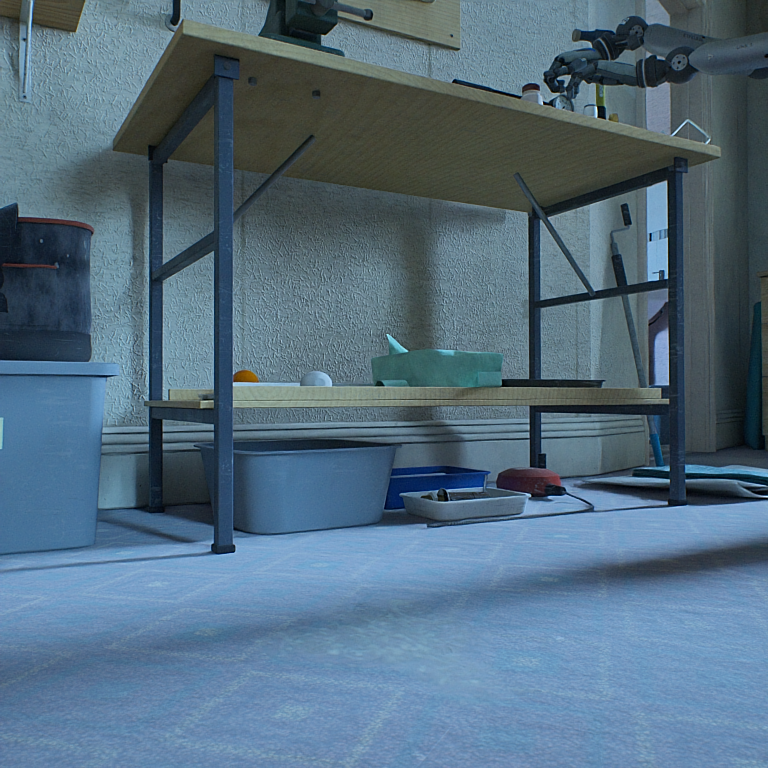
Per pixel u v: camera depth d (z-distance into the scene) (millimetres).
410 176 1862
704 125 3403
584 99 2390
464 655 723
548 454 2268
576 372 2357
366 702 612
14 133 1599
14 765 508
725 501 1784
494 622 829
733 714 587
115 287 1693
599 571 1070
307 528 1387
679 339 1717
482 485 1778
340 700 616
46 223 1271
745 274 4018
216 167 1210
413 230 2075
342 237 1970
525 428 2234
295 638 775
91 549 1236
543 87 2309
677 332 1715
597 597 931
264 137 1581
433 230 2107
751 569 1080
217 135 1206
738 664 696
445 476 1718
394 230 2046
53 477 1219
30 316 1240
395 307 2044
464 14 2170
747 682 652
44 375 1207
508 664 698
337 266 1962
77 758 518
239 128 1528
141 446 1695
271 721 576
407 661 707
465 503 1516
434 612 868
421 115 1460
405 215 2064
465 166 1783
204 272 1792
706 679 660
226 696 625
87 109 1670
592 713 589
